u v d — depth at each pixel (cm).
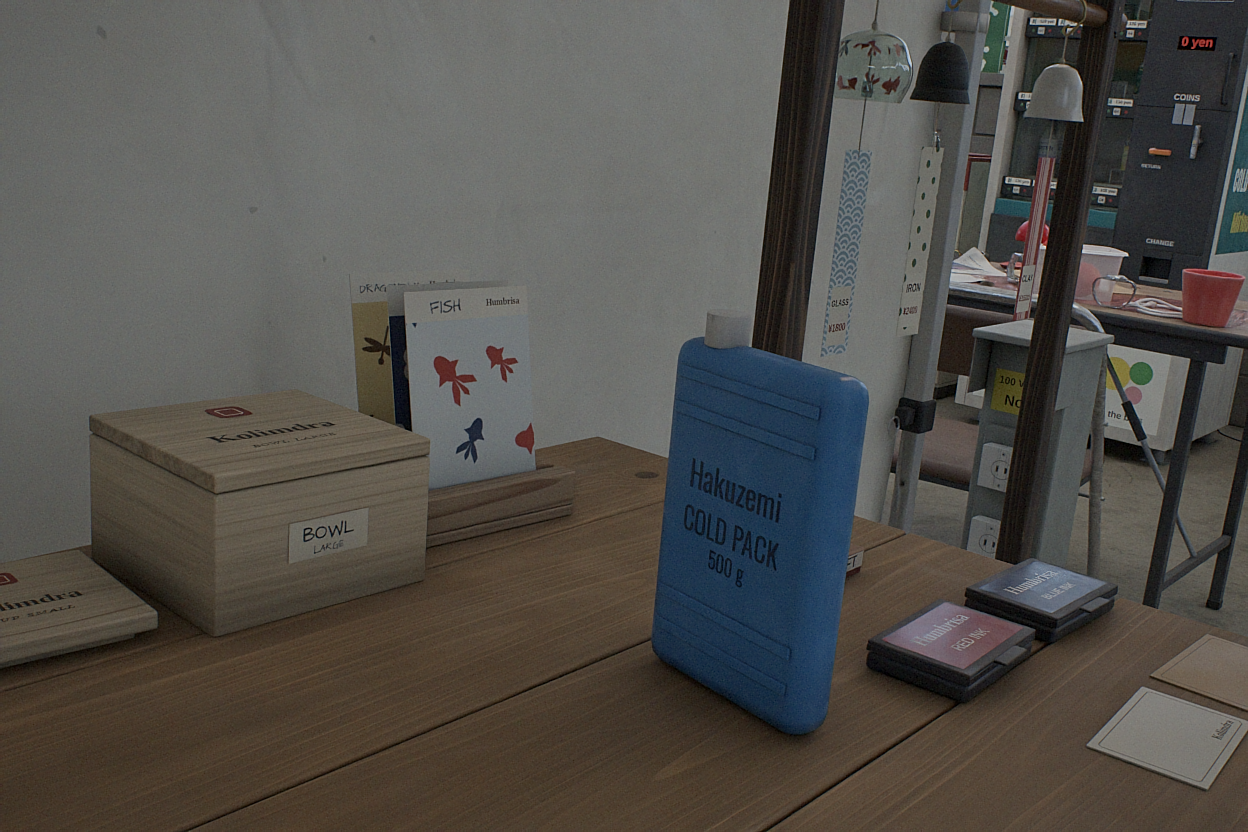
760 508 58.2
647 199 126.4
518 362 85.3
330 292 98.0
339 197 96.7
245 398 76.9
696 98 128.7
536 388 120.1
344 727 56.5
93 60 80.5
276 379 95.8
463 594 72.4
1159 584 249.4
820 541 56.0
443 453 81.3
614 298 125.8
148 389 88.7
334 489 67.6
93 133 81.6
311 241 95.3
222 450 66.2
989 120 535.2
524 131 112.4
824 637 57.4
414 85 101.4
